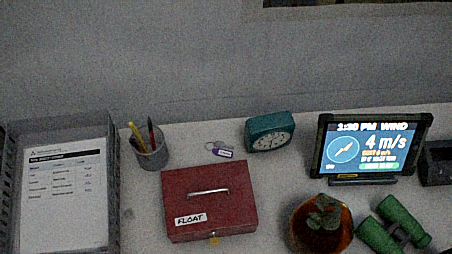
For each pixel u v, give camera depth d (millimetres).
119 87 1113
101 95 1137
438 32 995
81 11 850
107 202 910
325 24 952
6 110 1147
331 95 1239
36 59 969
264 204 1036
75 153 1021
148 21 900
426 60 1102
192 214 946
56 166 1009
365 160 1006
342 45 1028
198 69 1074
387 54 1071
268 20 926
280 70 1105
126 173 1076
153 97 1172
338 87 1201
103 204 969
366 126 936
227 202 956
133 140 956
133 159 1091
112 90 1122
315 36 988
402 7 906
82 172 1001
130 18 886
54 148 1028
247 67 1085
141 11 870
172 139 1110
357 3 893
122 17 880
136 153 1003
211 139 1108
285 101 1249
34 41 913
